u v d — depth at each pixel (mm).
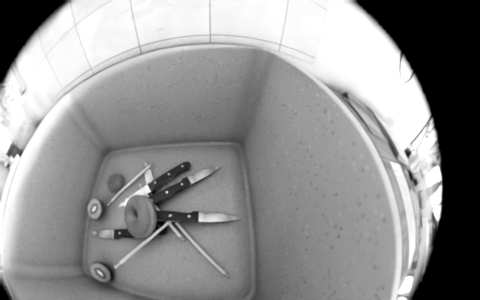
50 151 161
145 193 305
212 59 191
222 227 289
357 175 63
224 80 233
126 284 222
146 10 79
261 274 214
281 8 70
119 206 309
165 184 335
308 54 151
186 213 283
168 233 283
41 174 137
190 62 196
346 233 69
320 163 108
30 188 102
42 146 132
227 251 266
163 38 150
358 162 61
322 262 88
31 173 105
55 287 79
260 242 241
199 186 333
